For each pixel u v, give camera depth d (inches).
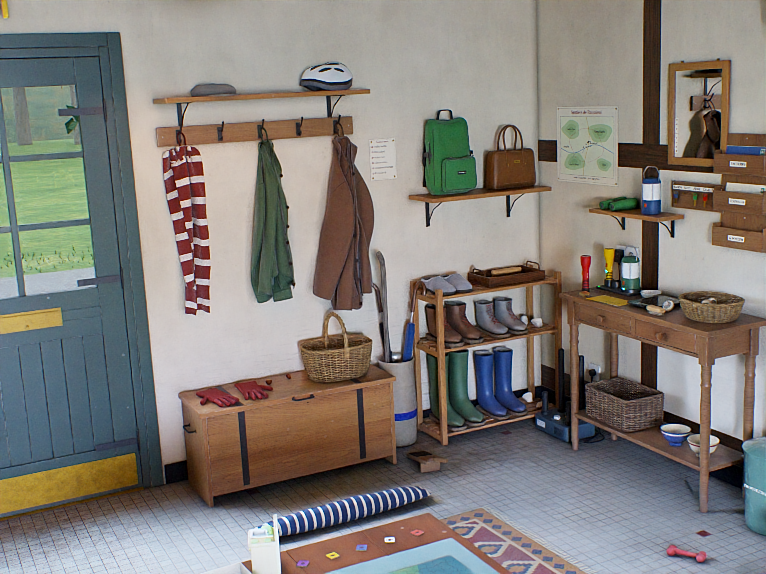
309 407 183.16
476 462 192.70
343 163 190.27
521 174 206.31
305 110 190.11
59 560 159.48
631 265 185.80
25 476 176.98
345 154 191.58
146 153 177.58
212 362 189.75
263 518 171.72
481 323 210.34
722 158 165.73
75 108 170.66
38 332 174.01
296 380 190.59
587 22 195.76
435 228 207.62
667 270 184.59
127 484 185.89
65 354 177.12
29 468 177.12
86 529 170.64
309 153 191.92
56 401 177.74
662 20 177.16
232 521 171.10
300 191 192.35
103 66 171.77
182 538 165.38
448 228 209.07
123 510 177.86
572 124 204.21
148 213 179.49
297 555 96.10
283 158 189.65
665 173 181.65
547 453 195.65
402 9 196.01
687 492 174.23
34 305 172.96
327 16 189.07
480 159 209.93
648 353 192.42
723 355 161.92
